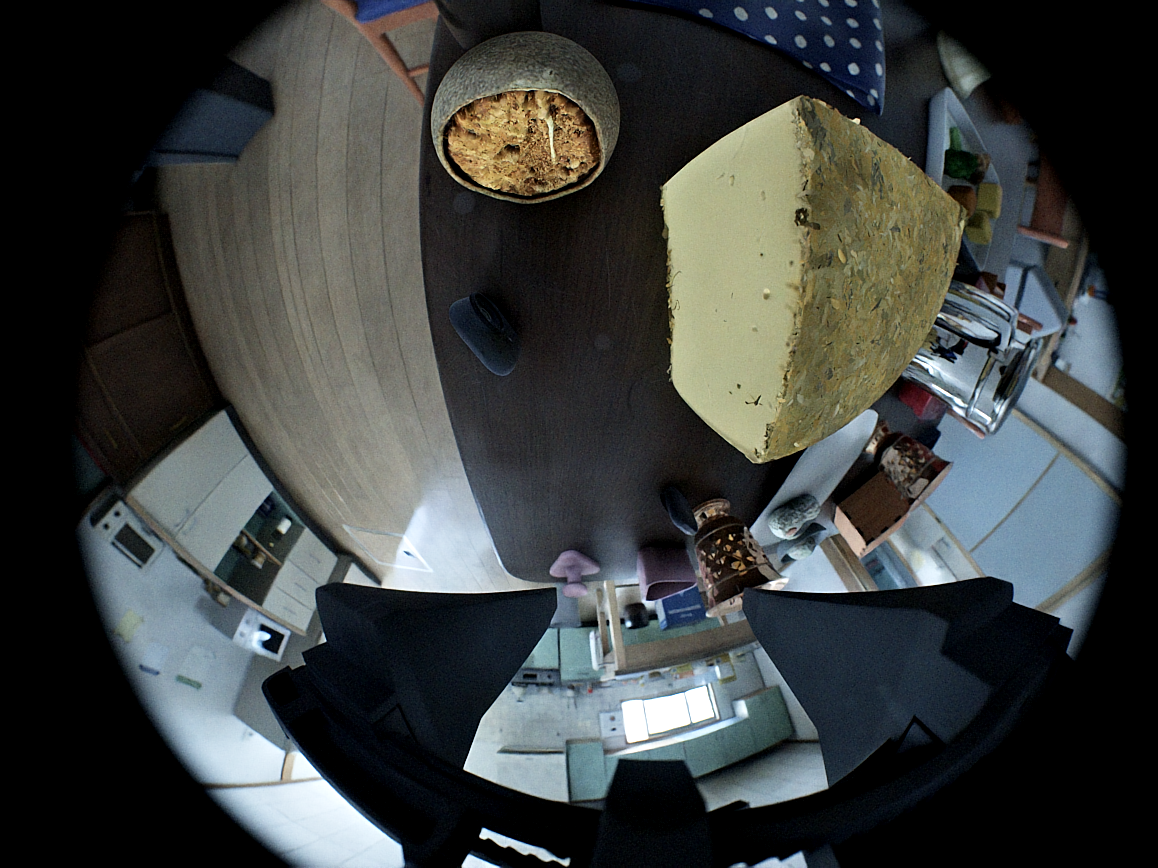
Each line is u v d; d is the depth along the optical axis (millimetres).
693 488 254
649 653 1312
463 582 2010
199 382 482
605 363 166
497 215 107
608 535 291
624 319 150
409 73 181
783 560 366
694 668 1238
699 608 1608
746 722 1836
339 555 1650
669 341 159
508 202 104
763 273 65
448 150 56
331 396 857
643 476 234
